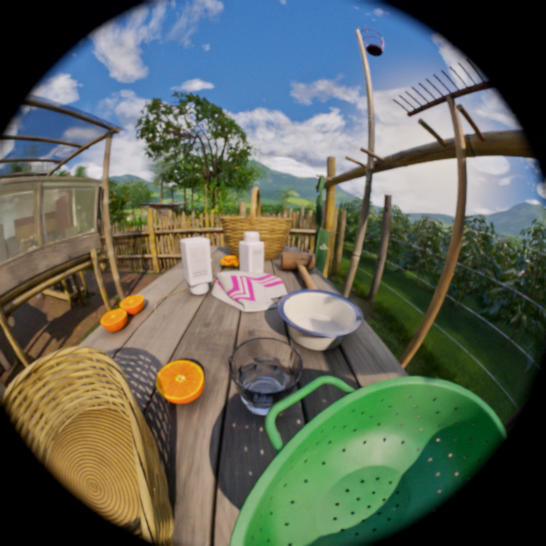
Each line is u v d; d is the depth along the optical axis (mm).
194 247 431
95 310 1419
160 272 2782
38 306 1052
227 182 8185
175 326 344
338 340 281
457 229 190
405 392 101
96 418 96
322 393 203
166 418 147
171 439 120
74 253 951
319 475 78
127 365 213
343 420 105
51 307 1171
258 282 541
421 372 784
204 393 199
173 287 535
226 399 201
